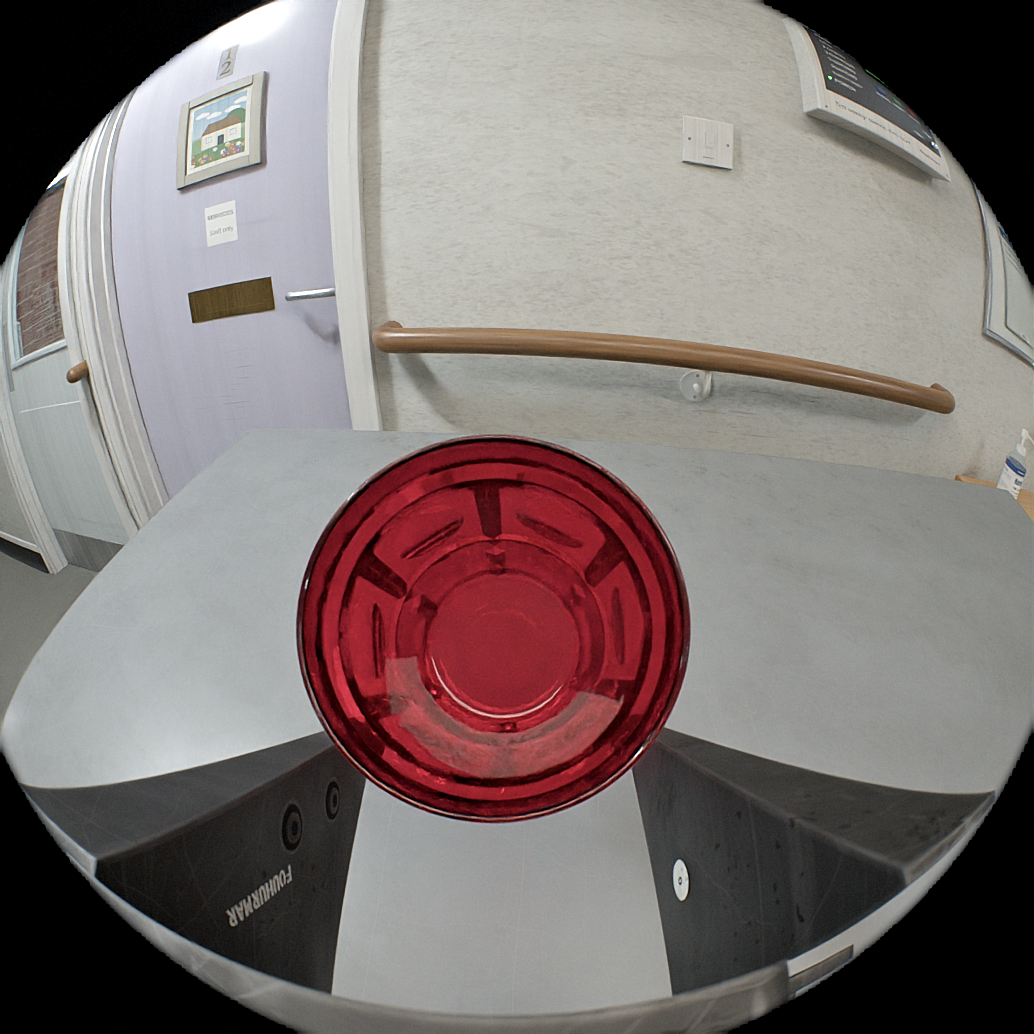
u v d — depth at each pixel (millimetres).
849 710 253
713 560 389
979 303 600
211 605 337
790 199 625
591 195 688
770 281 715
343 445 568
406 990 133
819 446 865
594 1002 128
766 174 610
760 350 787
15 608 1337
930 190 509
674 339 805
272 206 859
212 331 1015
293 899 55
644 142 622
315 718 263
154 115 643
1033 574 331
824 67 392
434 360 887
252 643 309
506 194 705
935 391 673
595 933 162
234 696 269
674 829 76
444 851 200
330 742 89
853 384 696
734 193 643
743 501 466
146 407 1117
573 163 661
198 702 261
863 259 647
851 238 632
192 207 832
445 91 605
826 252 661
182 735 238
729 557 392
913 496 480
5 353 1044
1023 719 183
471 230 746
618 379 862
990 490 502
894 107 373
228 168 781
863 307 697
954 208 502
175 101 637
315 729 256
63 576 1569
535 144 649
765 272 708
